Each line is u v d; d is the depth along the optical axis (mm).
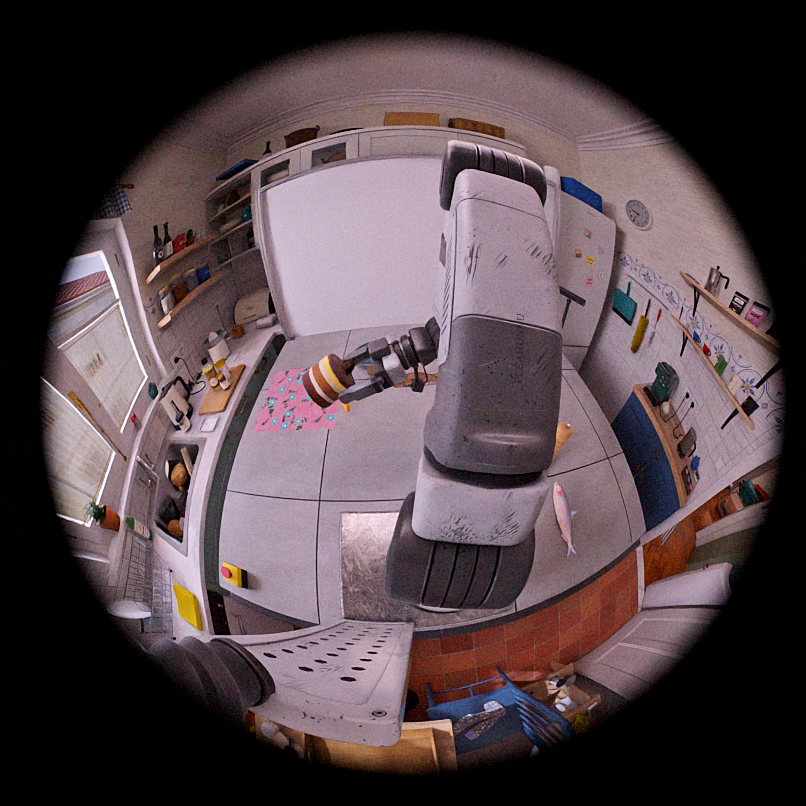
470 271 119
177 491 652
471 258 118
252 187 650
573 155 537
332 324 1191
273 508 575
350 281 1027
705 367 348
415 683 488
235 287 1450
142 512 309
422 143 672
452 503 129
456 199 122
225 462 787
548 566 438
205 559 422
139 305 355
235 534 490
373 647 109
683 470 444
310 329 1194
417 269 1014
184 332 894
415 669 606
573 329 1391
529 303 119
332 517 573
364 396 450
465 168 110
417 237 892
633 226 592
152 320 518
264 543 492
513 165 98
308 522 557
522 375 122
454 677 517
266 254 803
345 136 541
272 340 1361
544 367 122
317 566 471
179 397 728
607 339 1490
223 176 438
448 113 479
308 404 859
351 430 776
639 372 1145
